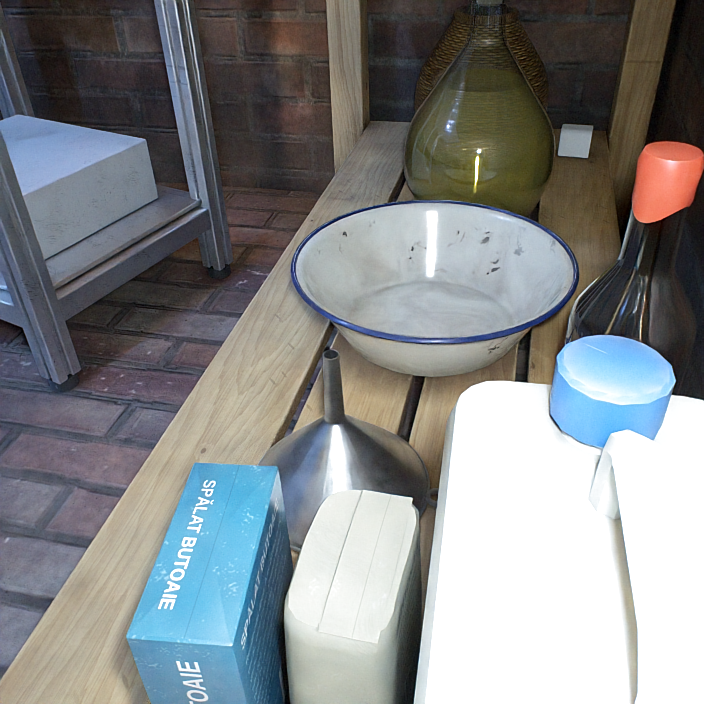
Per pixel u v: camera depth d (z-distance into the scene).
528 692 0.197
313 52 1.354
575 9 1.205
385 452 0.563
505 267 0.807
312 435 0.551
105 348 1.082
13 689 0.458
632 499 0.198
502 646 0.209
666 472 0.205
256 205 1.486
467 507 0.255
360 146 1.237
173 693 0.335
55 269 0.981
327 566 0.347
